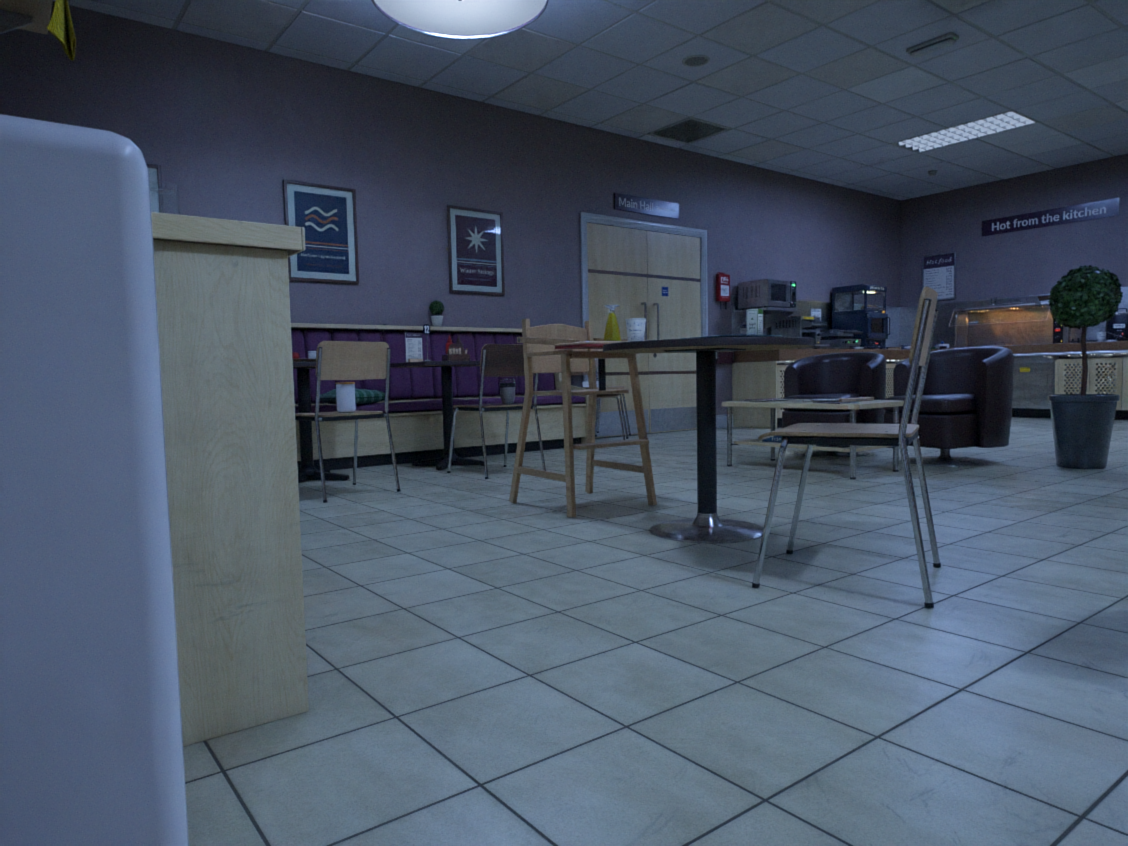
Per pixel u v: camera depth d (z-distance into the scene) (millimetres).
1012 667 1555
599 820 1052
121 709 86
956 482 4080
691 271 8150
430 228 6247
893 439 2005
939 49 5469
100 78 4805
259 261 1334
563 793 1123
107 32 4817
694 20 5066
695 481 4338
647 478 3564
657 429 7938
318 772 1199
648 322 7796
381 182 5972
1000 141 7944
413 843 1010
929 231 10347
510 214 6714
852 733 1288
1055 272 9163
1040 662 1578
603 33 5230
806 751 1231
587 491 3986
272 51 5397
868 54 5679
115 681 86
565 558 2572
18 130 78
